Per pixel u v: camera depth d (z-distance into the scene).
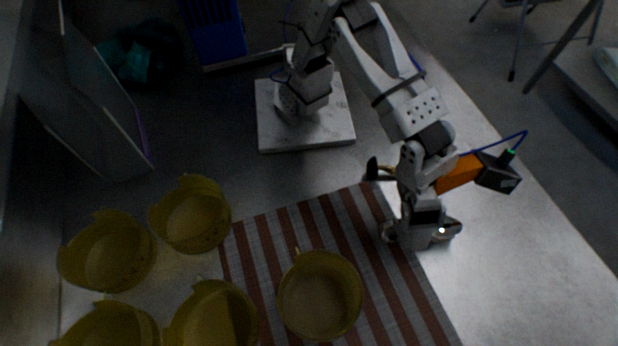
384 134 0.527
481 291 0.401
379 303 0.394
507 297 0.397
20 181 0.397
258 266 0.419
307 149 0.514
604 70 1.512
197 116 0.552
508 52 1.951
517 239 0.435
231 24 0.533
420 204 0.337
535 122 1.676
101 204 0.470
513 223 0.446
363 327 0.381
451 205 0.461
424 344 0.371
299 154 0.510
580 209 1.424
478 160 0.335
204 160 0.506
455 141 0.518
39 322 0.360
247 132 0.533
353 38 0.295
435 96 0.296
